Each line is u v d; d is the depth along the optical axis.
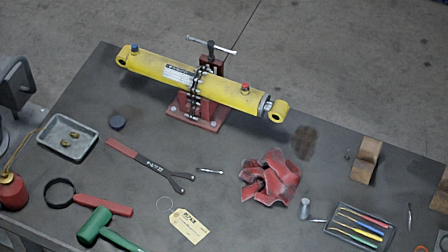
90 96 2.535
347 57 3.747
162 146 2.420
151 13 3.922
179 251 2.213
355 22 3.880
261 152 2.405
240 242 2.228
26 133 2.931
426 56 3.751
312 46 3.788
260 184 2.306
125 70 2.596
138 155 2.393
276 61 3.734
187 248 2.219
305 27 3.860
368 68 3.707
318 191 2.323
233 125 2.464
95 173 2.365
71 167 2.378
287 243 2.225
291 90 3.633
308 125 2.462
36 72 3.708
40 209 2.293
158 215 2.281
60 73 3.703
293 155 2.398
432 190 2.320
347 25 3.868
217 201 2.307
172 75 2.383
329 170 2.365
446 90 3.629
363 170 2.284
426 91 3.626
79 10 3.941
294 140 2.429
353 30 3.849
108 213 2.237
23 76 2.748
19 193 2.237
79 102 2.521
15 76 2.695
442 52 3.766
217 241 2.231
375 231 2.230
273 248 2.216
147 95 2.535
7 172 2.216
